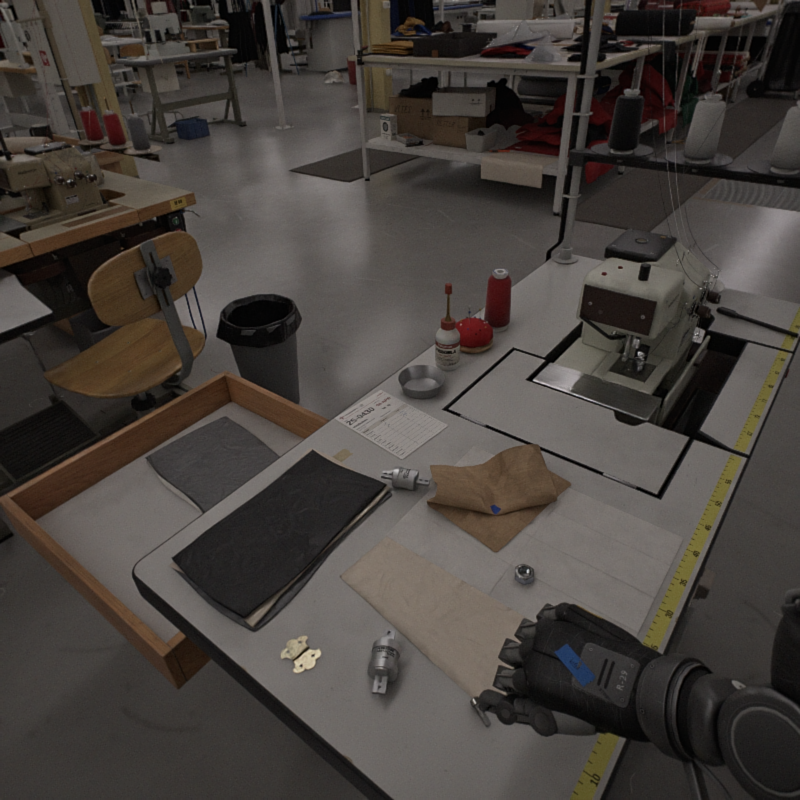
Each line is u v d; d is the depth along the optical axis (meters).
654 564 0.682
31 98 9.439
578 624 0.467
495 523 0.737
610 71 6.728
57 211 1.880
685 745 0.378
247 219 4.157
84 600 1.597
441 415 0.931
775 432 2.065
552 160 4.004
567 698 0.430
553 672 0.443
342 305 2.998
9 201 1.991
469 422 0.914
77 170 1.864
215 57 6.584
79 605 1.585
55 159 1.839
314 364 2.543
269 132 6.585
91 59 4.373
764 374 0.992
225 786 1.213
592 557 0.693
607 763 0.514
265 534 0.725
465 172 4.950
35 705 1.366
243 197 4.593
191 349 1.614
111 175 2.225
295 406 1.306
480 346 1.079
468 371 1.032
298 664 0.597
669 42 4.266
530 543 0.714
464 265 3.357
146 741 1.291
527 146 4.327
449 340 0.998
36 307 1.480
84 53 4.323
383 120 4.651
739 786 1.180
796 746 0.315
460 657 0.598
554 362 1.059
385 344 2.661
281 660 0.603
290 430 1.357
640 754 1.234
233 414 1.422
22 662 1.455
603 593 0.653
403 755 0.525
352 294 3.099
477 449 0.859
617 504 0.763
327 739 0.539
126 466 1.280
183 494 1.190
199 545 0.714
